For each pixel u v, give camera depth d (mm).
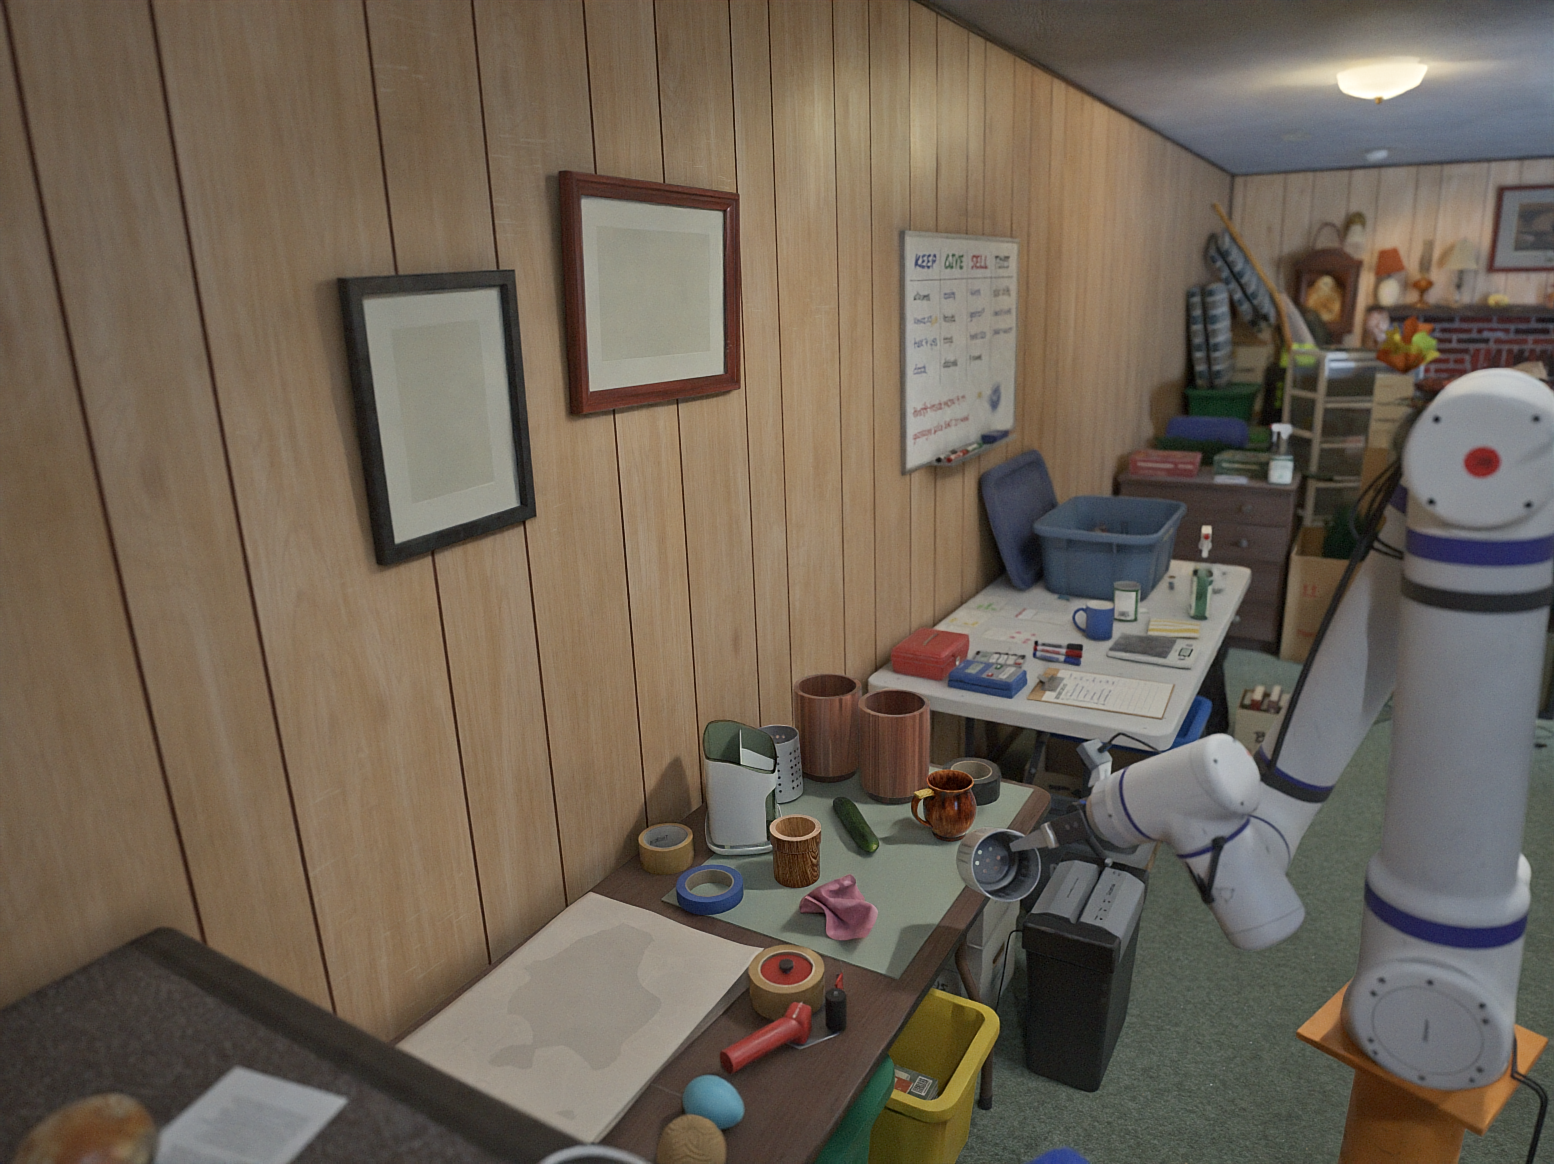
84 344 981
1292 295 7124
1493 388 909
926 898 1677
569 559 1633
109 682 1040
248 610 1166
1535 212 6277
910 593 2875
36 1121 833
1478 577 953
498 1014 1416
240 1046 920
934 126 2655
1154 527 3530
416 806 1417
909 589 2864
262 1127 825
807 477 2280
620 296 1650
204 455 1100
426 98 1292
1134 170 4605
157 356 1044
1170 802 1213
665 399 1761
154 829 1097
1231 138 5240
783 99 2016
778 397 2133
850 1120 1635
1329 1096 2161
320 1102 851
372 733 1338
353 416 1258
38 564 969
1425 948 1051
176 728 1107
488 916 1565
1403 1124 1291
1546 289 6363
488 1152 798
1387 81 3292
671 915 1659
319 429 1219
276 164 1130
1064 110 3604
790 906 1668
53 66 925
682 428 1855
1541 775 3489
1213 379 6118
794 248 2119
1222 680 3706
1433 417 939
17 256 921
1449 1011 1041
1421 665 1013
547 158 1488
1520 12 2696
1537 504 901
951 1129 1947
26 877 988
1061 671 2622
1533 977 2489
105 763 1045
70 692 1007
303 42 1138
